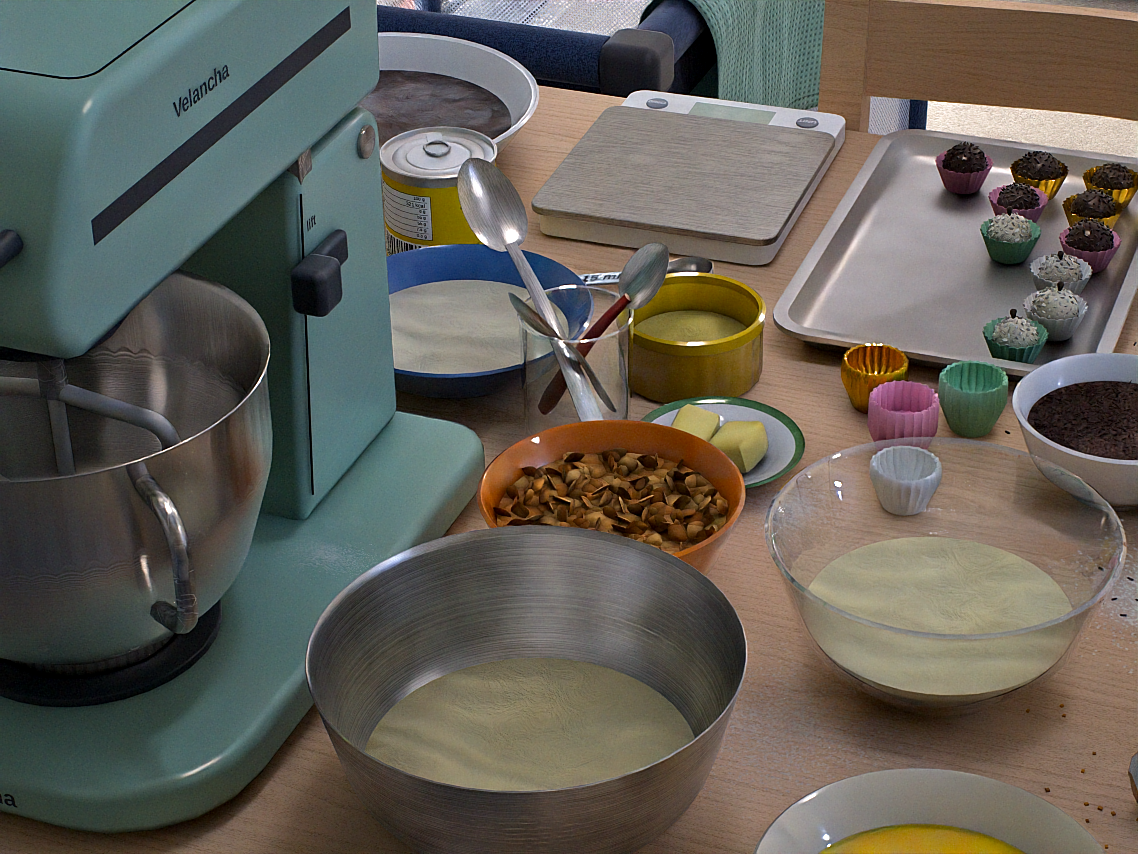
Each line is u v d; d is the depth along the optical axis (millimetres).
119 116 1074
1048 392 1426
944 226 1683
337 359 1332
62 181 1052
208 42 1135
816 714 1246
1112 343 1509
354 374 1356
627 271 1422
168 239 1134
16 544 1114
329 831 1179
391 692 1210
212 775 1168
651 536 1298
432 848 1101
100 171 1068
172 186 1128
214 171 1163
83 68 1082
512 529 1222
